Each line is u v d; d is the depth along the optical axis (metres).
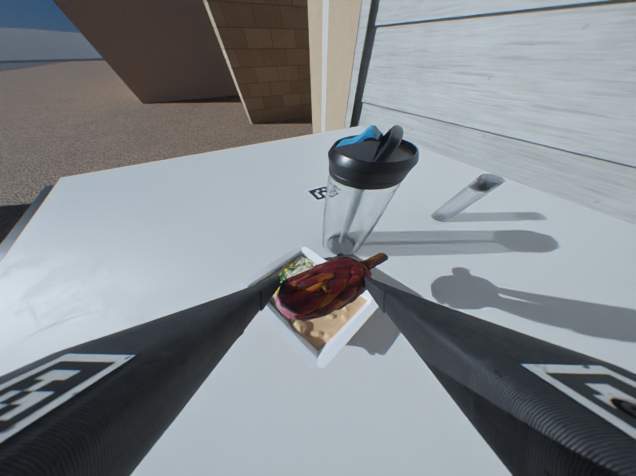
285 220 0.362
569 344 0.208
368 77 0.752
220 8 1.919
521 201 0.400
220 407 0.173
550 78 0.397
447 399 0.176
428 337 0.054
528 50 0.400
